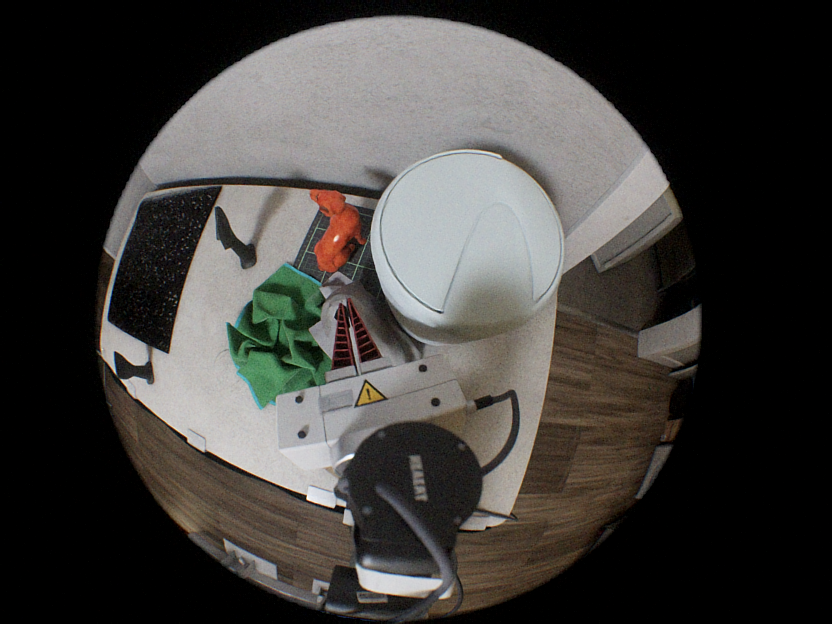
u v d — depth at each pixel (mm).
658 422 1137
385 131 429
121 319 454
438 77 288
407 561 81
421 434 126
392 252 262
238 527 986
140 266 490
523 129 341
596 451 1120
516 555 988
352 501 99
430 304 254
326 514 1047
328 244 434
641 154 228
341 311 303
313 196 380
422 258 260
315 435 186
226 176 618
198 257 503
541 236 250
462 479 110
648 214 800
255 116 397
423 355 475
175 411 433
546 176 425
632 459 1093
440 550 80
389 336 388
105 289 1232
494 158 263
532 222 251
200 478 1036
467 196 264
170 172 568
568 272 1318
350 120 412
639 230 912
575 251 589
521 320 251
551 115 287
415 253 261
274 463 427
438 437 126
